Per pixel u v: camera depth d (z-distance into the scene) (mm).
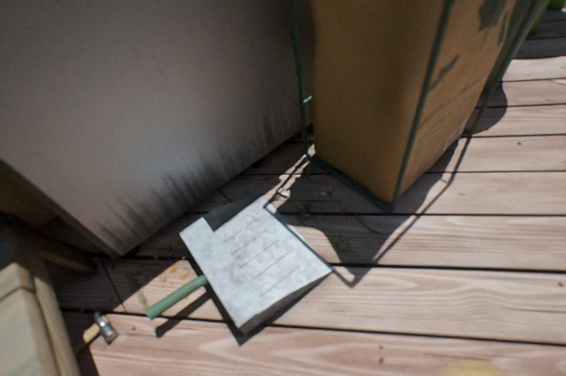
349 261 775
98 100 568
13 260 561
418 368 608
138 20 541
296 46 730
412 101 597
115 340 722
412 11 510
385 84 661
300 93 834
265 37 744
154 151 708
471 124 1034
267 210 910
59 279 851
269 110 893
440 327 650
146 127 663
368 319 680
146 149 692
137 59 575
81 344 705
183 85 668
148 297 782
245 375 640
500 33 670
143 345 706
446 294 691
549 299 657
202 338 700
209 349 683
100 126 596
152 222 822
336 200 903
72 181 617
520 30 734
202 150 805
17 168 539
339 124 838
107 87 566
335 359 638
